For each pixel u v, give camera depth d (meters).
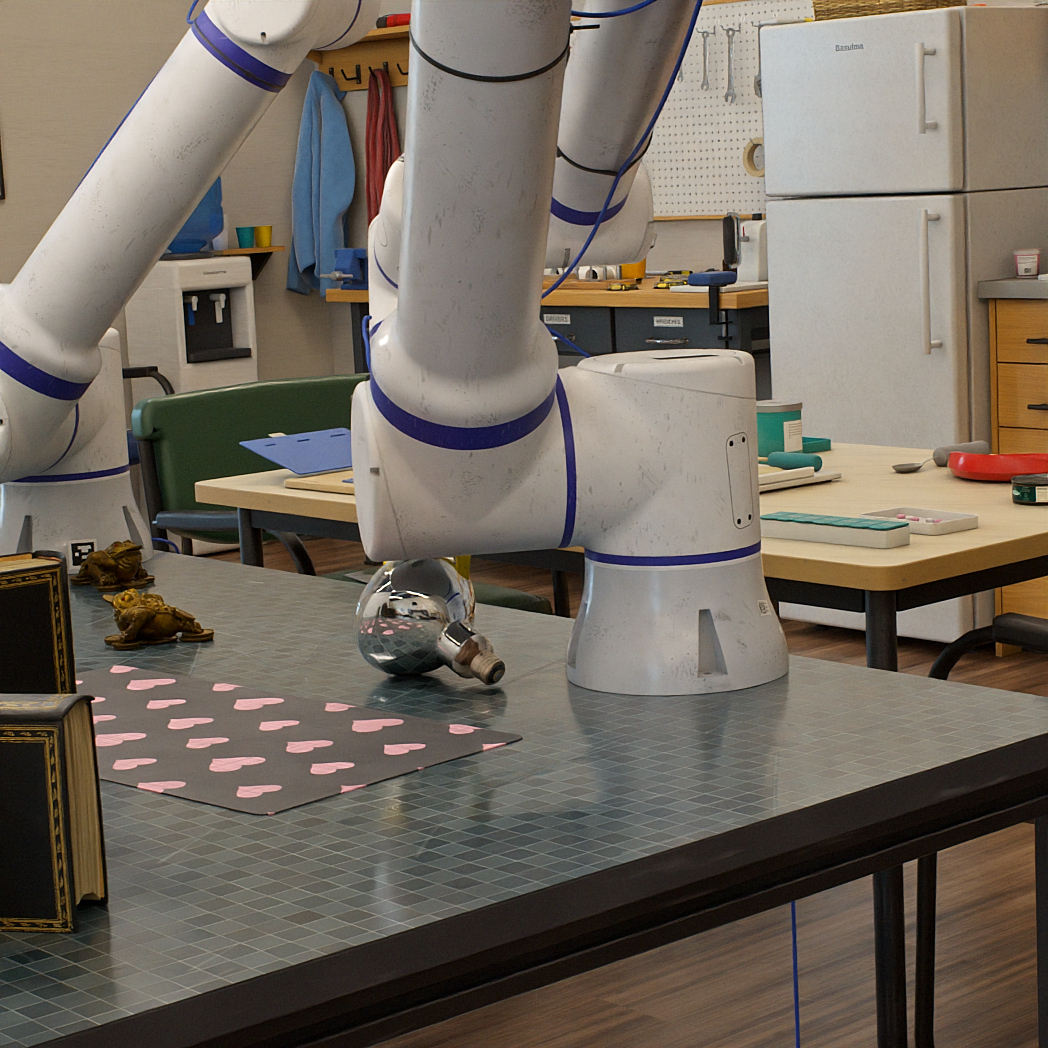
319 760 1.886
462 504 2.015
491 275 1.861
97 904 1.535
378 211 8.190
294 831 1.689
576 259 2.080
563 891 1.540
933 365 5.693
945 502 3.329
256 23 2.499
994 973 3.586
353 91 8.351
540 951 1.557
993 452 5.725
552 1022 3.473
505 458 1.989
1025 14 5.712
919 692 2.023
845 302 5.874
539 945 1.543
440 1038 3.431
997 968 3.607
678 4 1.807
